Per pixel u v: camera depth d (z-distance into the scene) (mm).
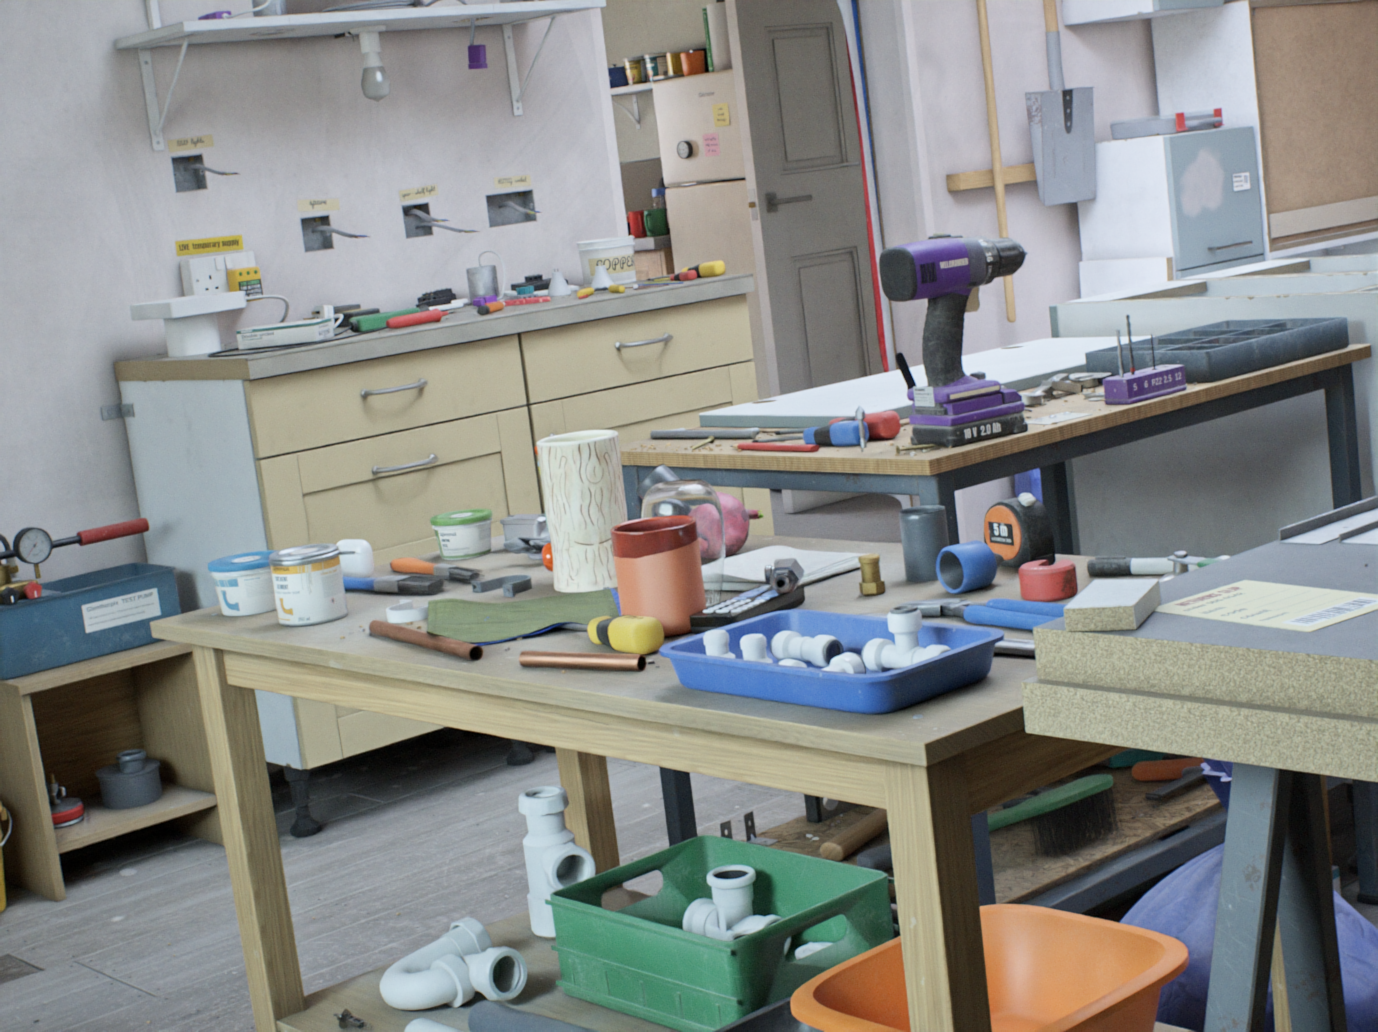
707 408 4587
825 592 2162
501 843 3911
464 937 2553
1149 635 1503
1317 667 1399
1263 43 6090
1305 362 2896
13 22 4049
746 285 4612
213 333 4138
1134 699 1499
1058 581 1995
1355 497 3017
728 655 1834
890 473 2462
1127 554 3411
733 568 2297
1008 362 3102
